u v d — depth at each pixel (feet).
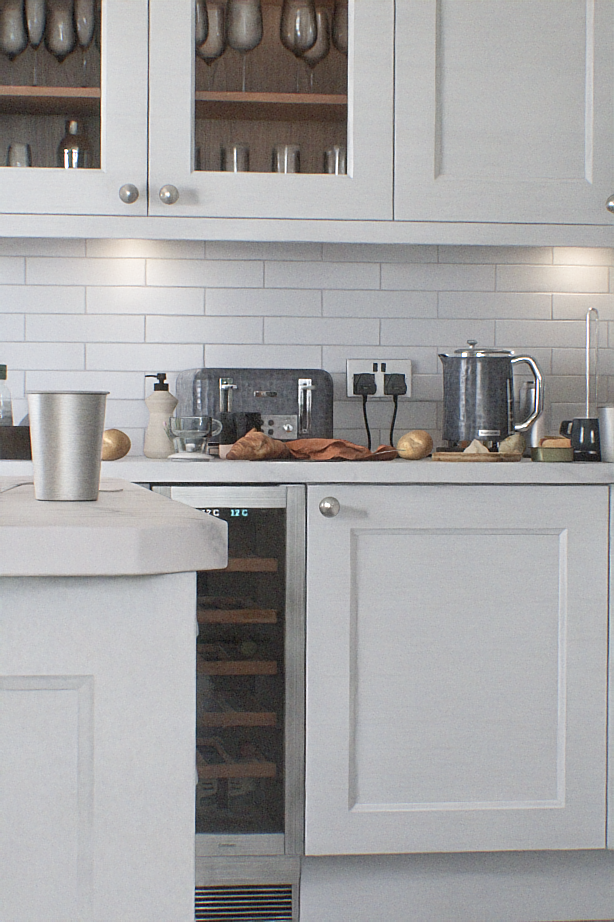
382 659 14.513
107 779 6.136
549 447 14.980
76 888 6.158
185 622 6.159
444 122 15.469
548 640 14.674
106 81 15.093
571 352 16.745
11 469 14.043
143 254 16.258
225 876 14.504
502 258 16.651
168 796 6.162
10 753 6.124
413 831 14.538
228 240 15.258
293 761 14.412
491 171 15.525
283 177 15.283
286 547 14.380
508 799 14.656
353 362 16.469
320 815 14.445
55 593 6.105
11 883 6.132
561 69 15.584
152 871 6.159
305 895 14.608
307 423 15.533
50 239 16.158
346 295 16.484
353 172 15.353
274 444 14.608
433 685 14.567
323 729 14.436
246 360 16.385
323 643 14.425
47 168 15.062
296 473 14.310
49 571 5.954
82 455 7.603
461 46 15.476
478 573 14.596
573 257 16.733
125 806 6.145
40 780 6.138
